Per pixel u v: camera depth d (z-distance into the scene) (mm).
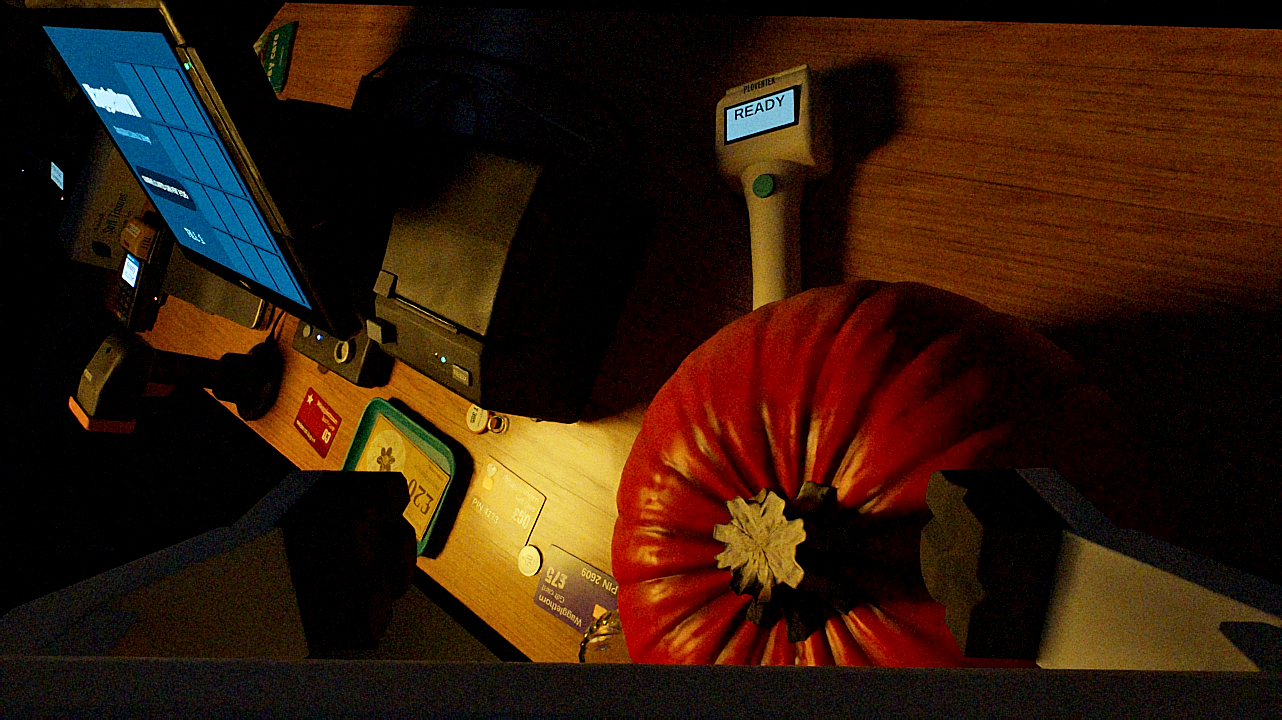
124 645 64
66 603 68
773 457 298
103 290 1315
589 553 600
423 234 560
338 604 87
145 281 1128
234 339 1005
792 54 565
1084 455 259
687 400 329
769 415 298
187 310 1104
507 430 676
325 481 94
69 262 1396
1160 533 263
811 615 281
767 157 512
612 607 577
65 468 2971
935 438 262
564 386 589
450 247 539
